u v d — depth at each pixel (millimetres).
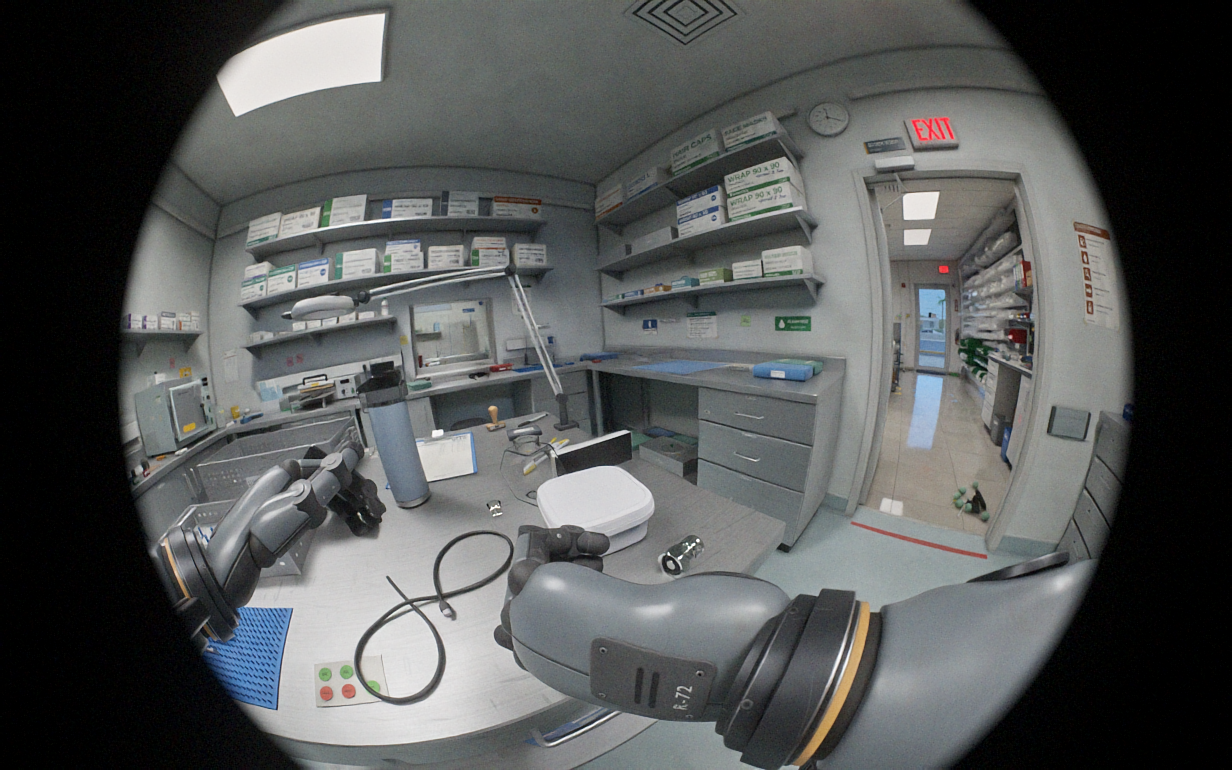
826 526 1340
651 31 835
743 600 64
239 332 889
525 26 699
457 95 1118
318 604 139
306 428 496
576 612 73
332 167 1168
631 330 2892
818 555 1138
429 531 354
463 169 2072
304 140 679
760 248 1664
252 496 55
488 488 507
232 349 840
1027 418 446
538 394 2197
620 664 60
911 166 722
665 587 77
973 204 1416
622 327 3004
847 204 1131
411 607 204
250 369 1015
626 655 60
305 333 1296
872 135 838
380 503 156
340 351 1656
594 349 3245
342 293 1604
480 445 730
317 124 643
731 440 1399
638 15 706
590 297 3141
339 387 1443
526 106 1449
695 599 68
